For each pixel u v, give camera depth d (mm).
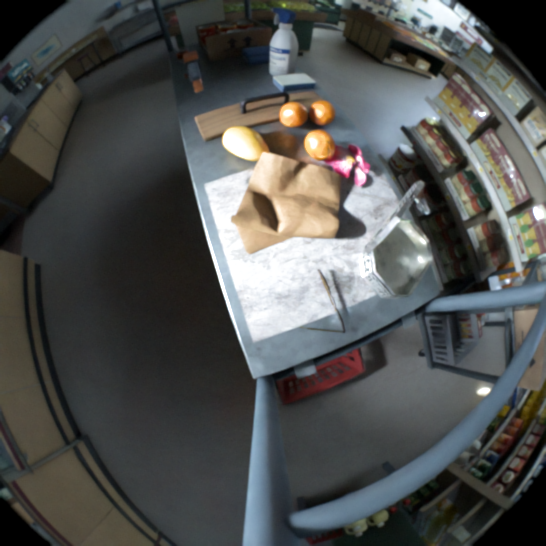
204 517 954
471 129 500
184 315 1235
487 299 214
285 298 368
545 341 196
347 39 1864
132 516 758
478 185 678
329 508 63
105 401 1133
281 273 374
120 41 1694
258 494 88
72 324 1220
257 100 389
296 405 1148
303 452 1089
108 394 1144
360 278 372
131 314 1236
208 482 1041
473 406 1062
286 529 55
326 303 366
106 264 1288
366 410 1129
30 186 1145
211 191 400
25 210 1318
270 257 378
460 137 591
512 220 480
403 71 1788
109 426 1098
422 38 991
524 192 344
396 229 381
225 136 368
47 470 414
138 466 1043
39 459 440
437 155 826
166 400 1151
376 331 395
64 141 1533
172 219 1329
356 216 390
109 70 1904
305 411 1140
